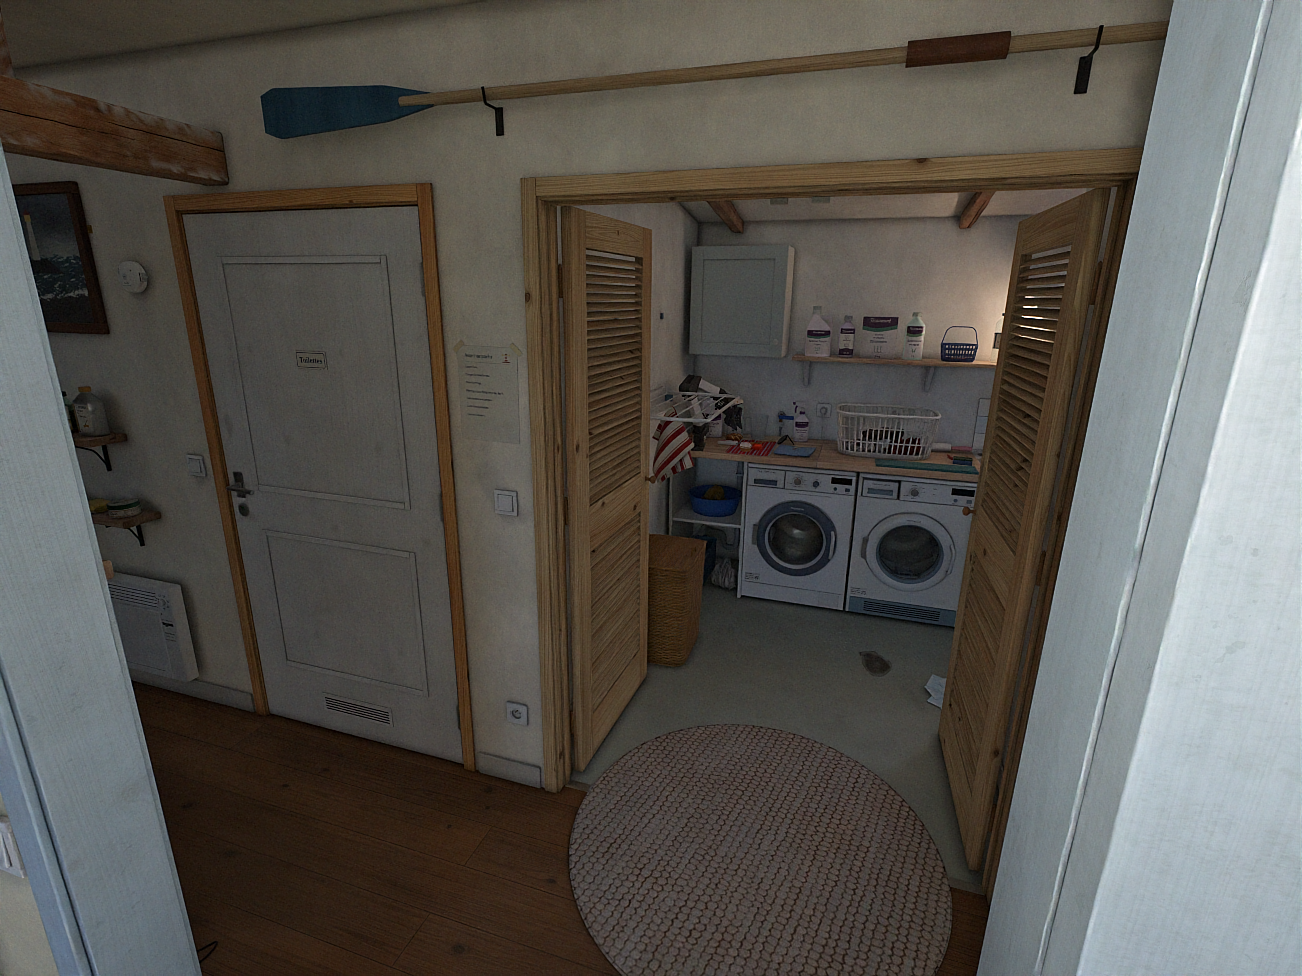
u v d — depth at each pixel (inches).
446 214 75.14
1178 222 12.15
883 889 77.79
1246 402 9.54
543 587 83.90
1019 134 56.22
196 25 74.42
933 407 151.43
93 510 102.23
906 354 145.14
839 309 152.31
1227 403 9.63
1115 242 57.26
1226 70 10.96
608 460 93.15
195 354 92.39
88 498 109.26
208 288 89.19
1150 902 11.93
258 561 100.22
